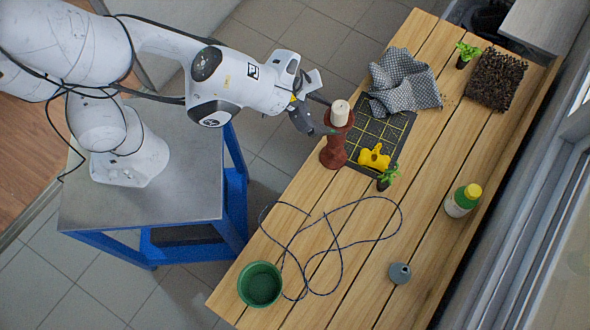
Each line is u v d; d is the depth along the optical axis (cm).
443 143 121.2
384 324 102.6
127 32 68.8
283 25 237.9
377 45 232.1
